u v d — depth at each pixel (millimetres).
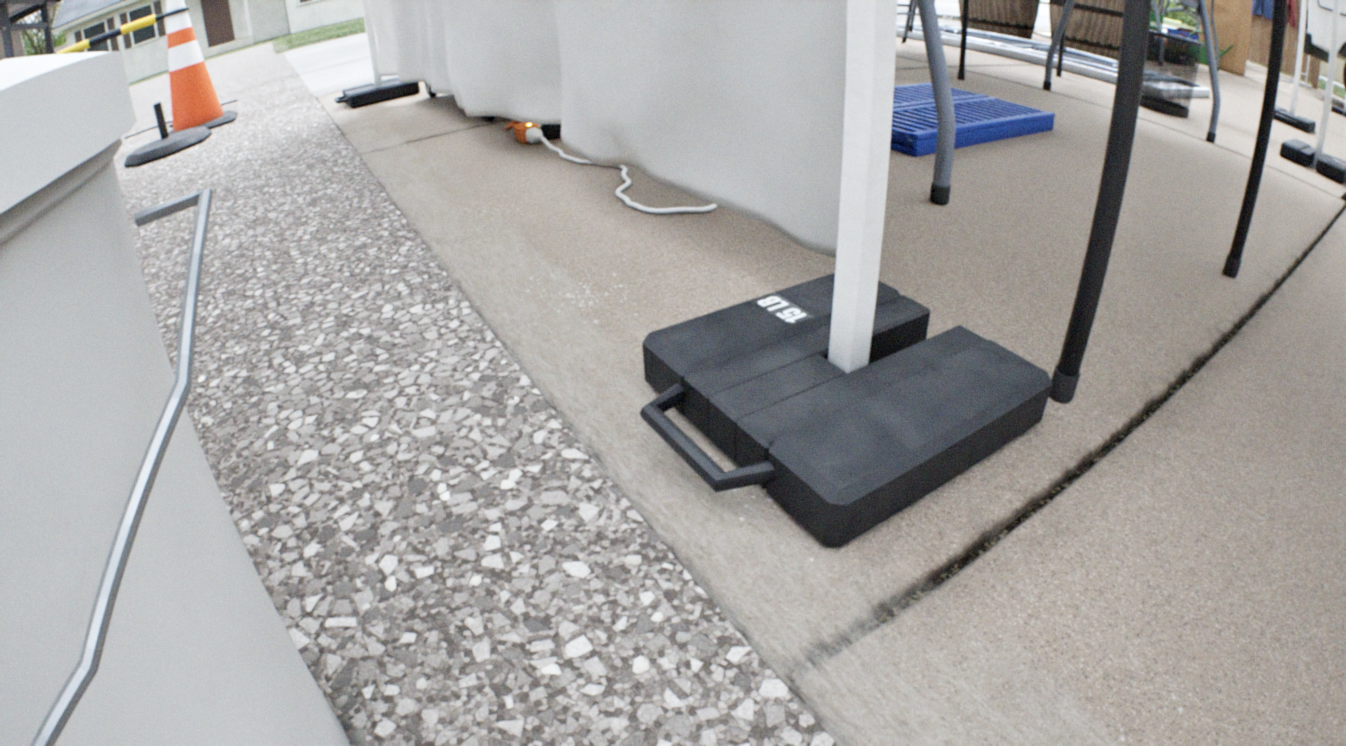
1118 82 425
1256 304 749
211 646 195
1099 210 484
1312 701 289
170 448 193
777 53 571
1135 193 1112
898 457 454
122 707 146
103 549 146
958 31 3353
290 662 273
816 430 483
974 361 547
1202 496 463
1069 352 555
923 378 530
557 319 755
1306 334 668
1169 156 1388
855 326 538
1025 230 936
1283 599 363
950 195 1064
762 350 585
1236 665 331
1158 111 1920
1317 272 835
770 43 577
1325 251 919
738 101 683
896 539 464
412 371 677
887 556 452
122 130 153
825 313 624
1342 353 626
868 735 343
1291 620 346
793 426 497
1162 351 647
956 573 436
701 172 779
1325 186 1348
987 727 336
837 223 600
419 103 2083
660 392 610
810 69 545
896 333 622
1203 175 1268
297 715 257
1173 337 671
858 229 493
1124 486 484
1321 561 380
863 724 349
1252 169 718
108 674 142
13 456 114
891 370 551
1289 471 470
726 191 757
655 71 749
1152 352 647
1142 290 770
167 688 167
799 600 427
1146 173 1237
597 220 1007
